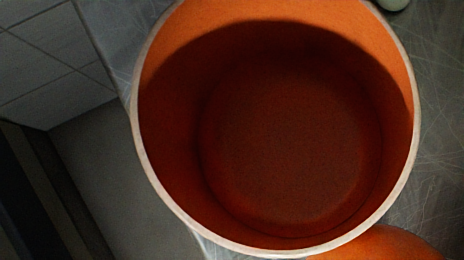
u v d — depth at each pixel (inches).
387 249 5.99
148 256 41.16
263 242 5.62
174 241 41.32
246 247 4.69
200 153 7.09
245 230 6.48
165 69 4.90
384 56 5.21
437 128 7.96
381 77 5.84
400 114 5.52
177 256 41.53
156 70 4.68
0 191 27.95
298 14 5.49
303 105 7.55
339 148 7.73
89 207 39.87
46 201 34.22
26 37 25.02
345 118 7.68
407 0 7.37
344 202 7.82
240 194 7.59
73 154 39.09
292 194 7.72
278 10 5.39
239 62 6.80
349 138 7.73
